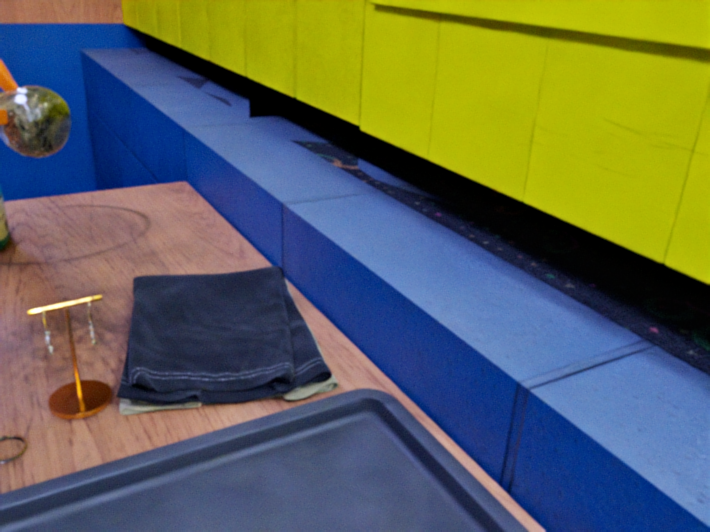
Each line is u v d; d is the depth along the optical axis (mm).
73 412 538
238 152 965
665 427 417
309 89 950
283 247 795
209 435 495
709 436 411
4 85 590
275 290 698
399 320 584
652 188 456
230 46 1200
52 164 1993
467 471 471
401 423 519
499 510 439
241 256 848
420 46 659
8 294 729
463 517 455
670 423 421
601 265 645
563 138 518
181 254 846
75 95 1951
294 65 986
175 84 1451
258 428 505
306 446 515
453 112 632
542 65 525
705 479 375
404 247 666
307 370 578
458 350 513
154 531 433
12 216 941
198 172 1059
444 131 649
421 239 687
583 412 428
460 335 511
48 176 2000
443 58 631
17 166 1947
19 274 774
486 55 578
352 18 813
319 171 895
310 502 462
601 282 608
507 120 570
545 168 541
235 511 452
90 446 511
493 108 582
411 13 663
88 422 537
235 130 1087
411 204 785
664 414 430
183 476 479
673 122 434
